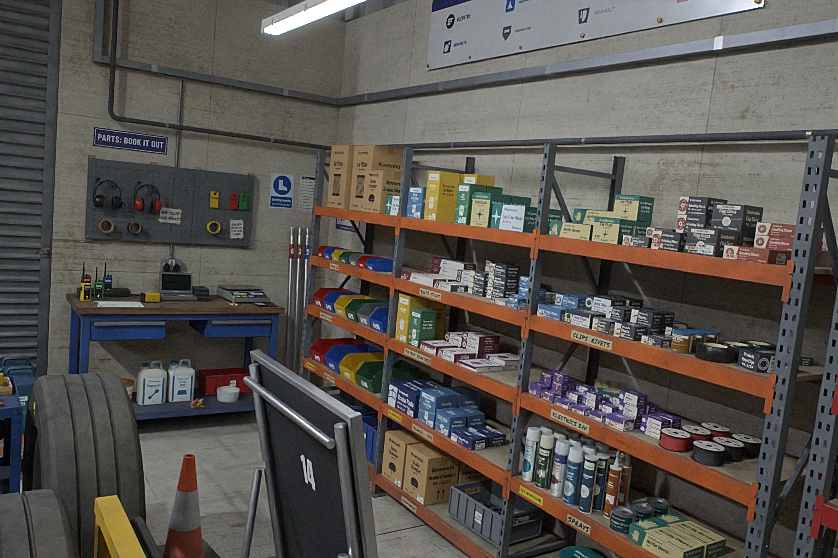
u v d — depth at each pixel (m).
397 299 4.096
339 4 2.935
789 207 2.640
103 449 2.311
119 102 4.877
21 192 4.700
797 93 2.625
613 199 3.295
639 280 3.216
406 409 3.969
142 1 4.862
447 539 3.741
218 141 5.295
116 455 2.327
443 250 4.516
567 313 2.957
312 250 5.011
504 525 3.215
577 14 3.557
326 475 1.629
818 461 2.052
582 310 2.943
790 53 2.649
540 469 3.070
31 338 4.865
